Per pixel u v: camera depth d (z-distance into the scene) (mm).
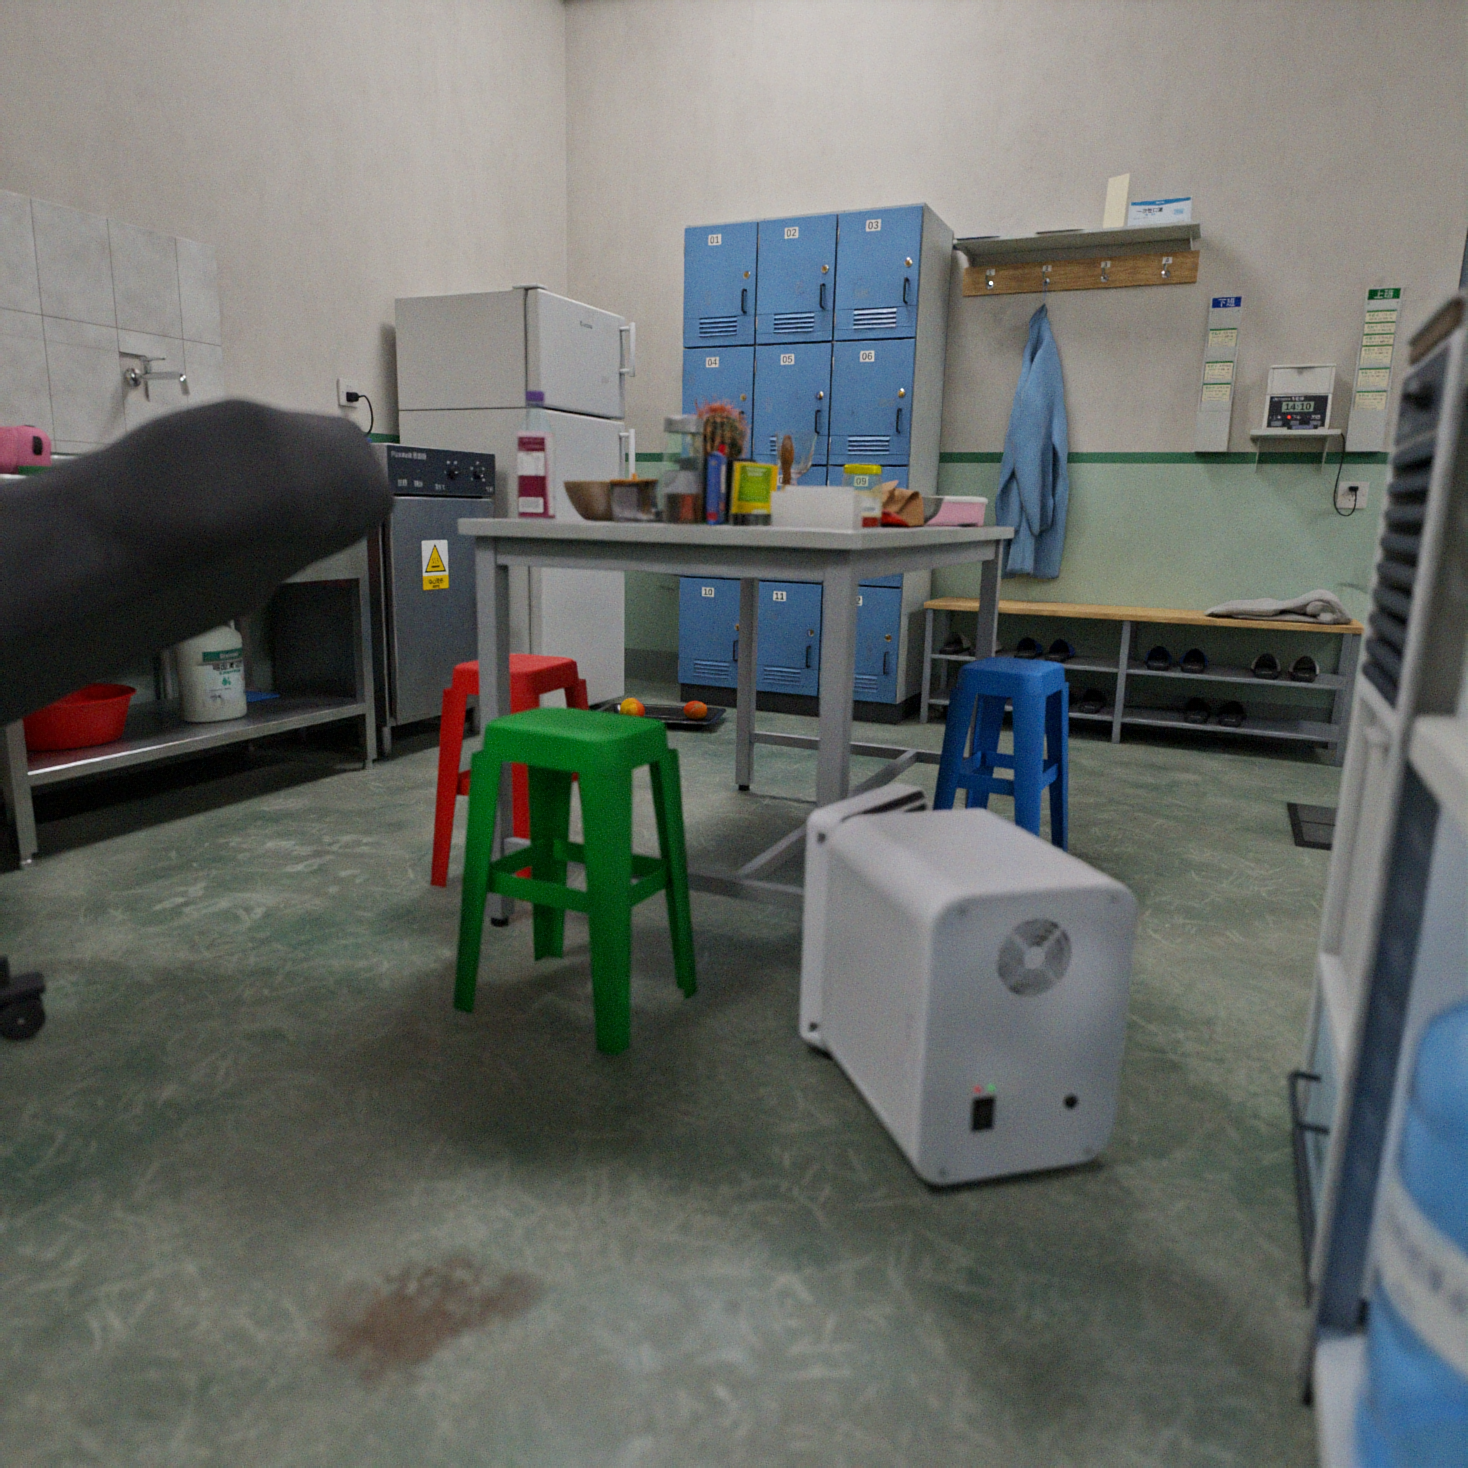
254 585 1171
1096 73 3664
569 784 1748
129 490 926
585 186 4540
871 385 3746
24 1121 1333
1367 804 1194
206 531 933
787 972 1814
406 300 3643
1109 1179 1266
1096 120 3689
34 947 1844
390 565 3120
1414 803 863
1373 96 3354
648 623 4784
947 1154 1217
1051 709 2417
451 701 2118
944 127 3899
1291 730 3553
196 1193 1203
